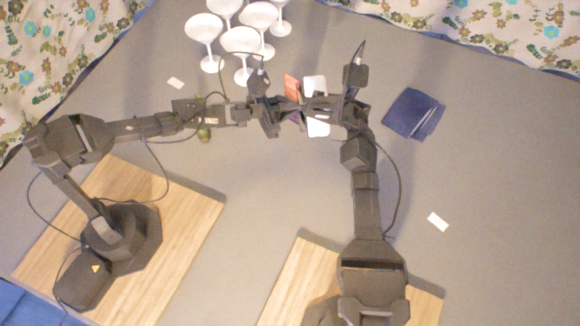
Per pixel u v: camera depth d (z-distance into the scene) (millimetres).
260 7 1317
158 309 989
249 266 1058
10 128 1180
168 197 1135
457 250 1082
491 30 1382
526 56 1388
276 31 1469
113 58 1408
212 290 1028
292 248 1065
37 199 1147
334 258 1053
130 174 1170
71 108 1303
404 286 582
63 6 1209
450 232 1106
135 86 1348
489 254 1077
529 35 1330
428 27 1465
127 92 1335
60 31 1236
